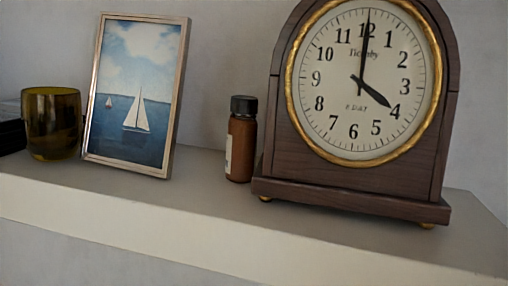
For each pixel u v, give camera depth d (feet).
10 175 1.400
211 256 1.220
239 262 1.195
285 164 1.287
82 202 1.325
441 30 1.108
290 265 1.147
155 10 1.937
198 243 1.225
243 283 2.086
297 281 1.151
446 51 1.119
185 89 1.971
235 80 1.885
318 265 1.122
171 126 1.467
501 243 1.187
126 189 1.359
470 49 1.577
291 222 1.206
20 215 1.420
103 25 1.625
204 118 1.971
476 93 1.600
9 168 1.459
